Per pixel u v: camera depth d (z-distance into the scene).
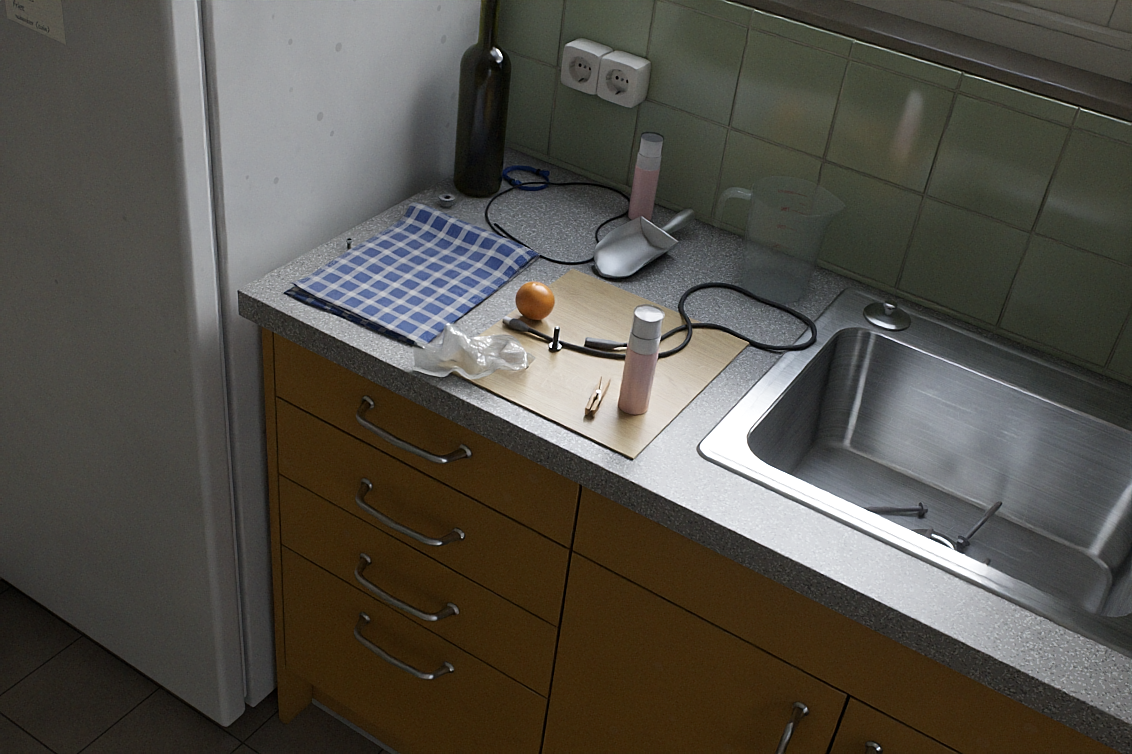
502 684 1.744
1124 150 1.528
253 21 1.473
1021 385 1.621
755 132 1.790
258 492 1.873
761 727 1.496
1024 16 1.616
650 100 1.862
